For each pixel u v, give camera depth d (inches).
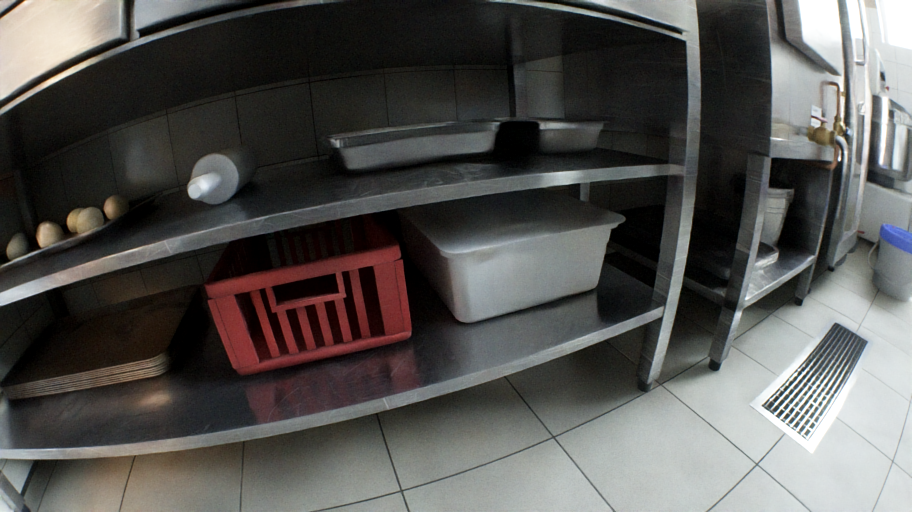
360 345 22.81
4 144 10.76
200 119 31.46
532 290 26.23
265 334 20.80
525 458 24.84
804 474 16.75
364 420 29.45
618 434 25.58
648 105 30.59
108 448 14.45
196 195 15.86
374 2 12.64
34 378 15.90
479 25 18.39
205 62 15.93
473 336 24.43
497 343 23.50
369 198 16.67
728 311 27.52
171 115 30.00
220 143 33.22
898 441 13.57
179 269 35.93
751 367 29.10
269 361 21.15
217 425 17.23
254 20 11.66
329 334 22.29
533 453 25.18
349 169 22.53
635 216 46.82
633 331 37.87
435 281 28.90
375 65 31.01
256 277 19.05
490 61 34.36
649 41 19.89
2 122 7.76
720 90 22.68
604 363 33.69
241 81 25.36
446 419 29.20
